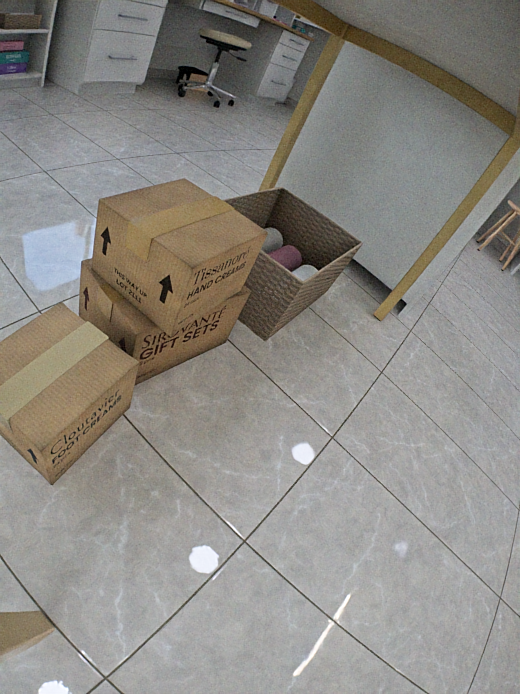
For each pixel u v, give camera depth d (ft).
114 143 4.254
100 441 1.902
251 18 6.163
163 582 1.569
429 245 2.941
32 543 1.452
